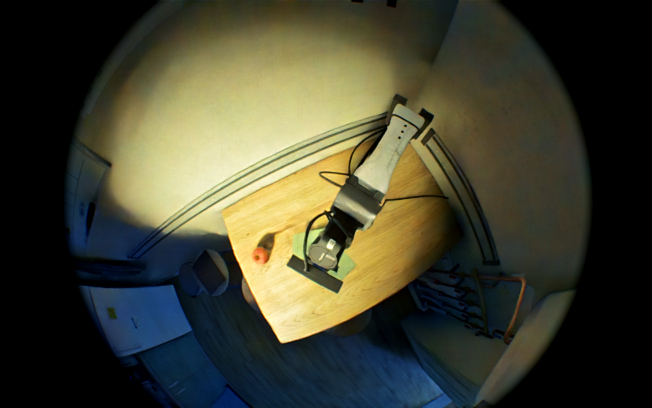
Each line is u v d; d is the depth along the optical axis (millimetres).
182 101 183
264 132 391
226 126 306
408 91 465
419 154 682
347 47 247
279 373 922
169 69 111
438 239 568
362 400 782
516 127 197
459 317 675
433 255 552
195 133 266
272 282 533
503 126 240
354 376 920
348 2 136
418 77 402
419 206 607
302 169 650
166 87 134
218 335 1012
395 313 1113
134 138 148
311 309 507
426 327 813
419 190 625
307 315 500
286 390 841
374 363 964
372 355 995
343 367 961
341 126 518
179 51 97
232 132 332
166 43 65
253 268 546
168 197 359
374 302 511
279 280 536
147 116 144
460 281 625
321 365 971
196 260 808
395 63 324
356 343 1042
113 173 138
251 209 607
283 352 1009
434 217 593
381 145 276
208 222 654
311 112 406
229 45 148
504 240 350
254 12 111
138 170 208
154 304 692
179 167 308
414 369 893
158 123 177
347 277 540
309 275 315
